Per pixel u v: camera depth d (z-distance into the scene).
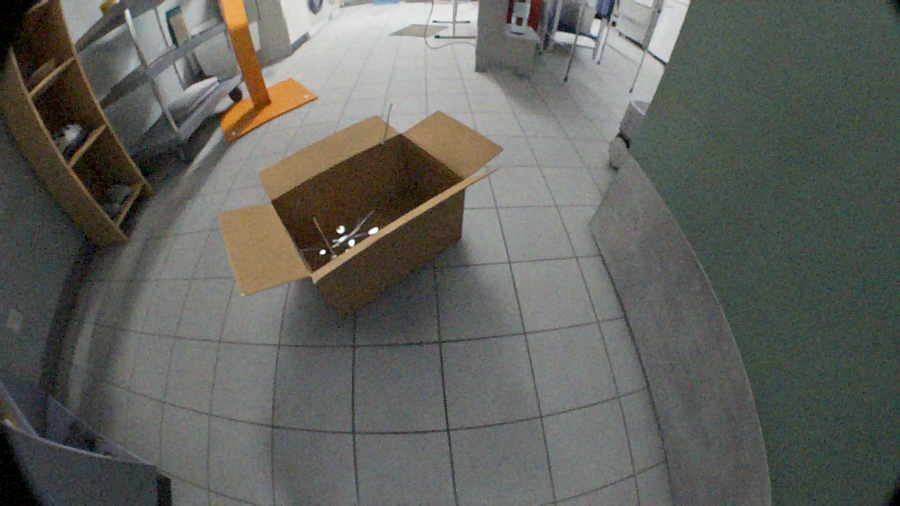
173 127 0.815
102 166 0.638
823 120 0.157
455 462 0.494
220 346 0.576
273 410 0.512
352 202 0.785
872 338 0.097
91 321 0.495
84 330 0.464
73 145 0.375
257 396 0.524
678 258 0.499
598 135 1.211
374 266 0.609
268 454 0.451
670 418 0.487
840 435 0.103
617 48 2.468
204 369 0.532
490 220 0.864
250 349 0.586
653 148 0.537
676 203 0.493
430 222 0.656
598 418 0.550
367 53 1.748
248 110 1.258
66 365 0.349
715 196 0.391
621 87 1.664
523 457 0.503
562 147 1.119
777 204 0.265
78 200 0.462
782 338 0.253
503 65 1.648
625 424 0.537
